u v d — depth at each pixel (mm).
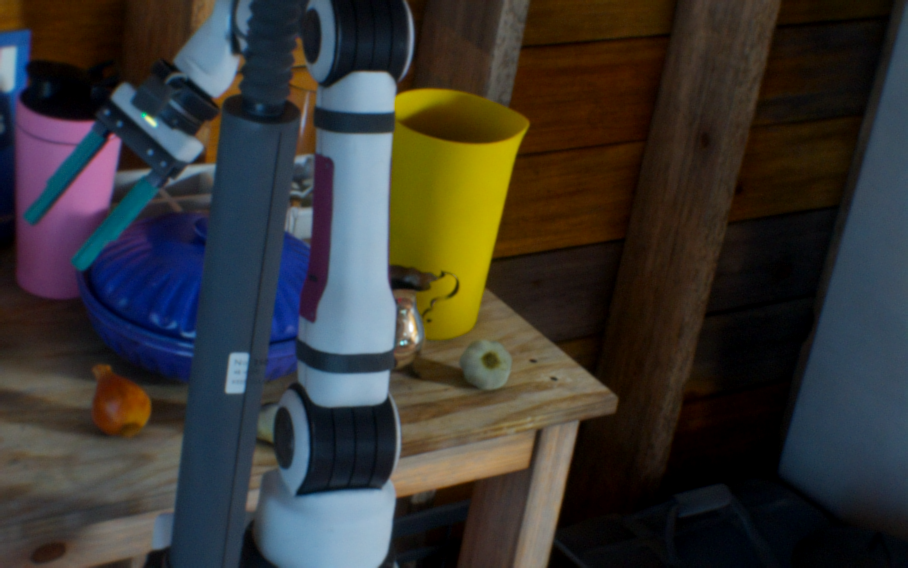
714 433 3288
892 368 2849
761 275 3165
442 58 2533
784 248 3165
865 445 2913
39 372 1856
